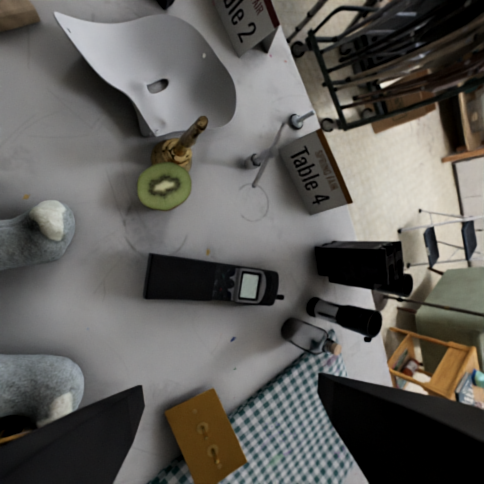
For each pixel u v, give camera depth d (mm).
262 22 301
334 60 1515
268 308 373
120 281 271
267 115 366
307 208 406
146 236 285
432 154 2273
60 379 206
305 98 406
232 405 345
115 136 263
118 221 269
